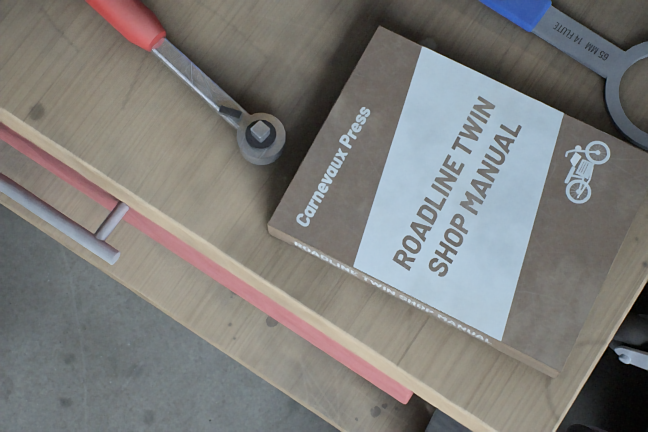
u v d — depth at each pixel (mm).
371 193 850
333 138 862
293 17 912
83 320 1768
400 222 844
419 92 871
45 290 1781
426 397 859
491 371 838
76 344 1759
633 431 1721
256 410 1731
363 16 912
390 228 843
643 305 1771
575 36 901
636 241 863
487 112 867
